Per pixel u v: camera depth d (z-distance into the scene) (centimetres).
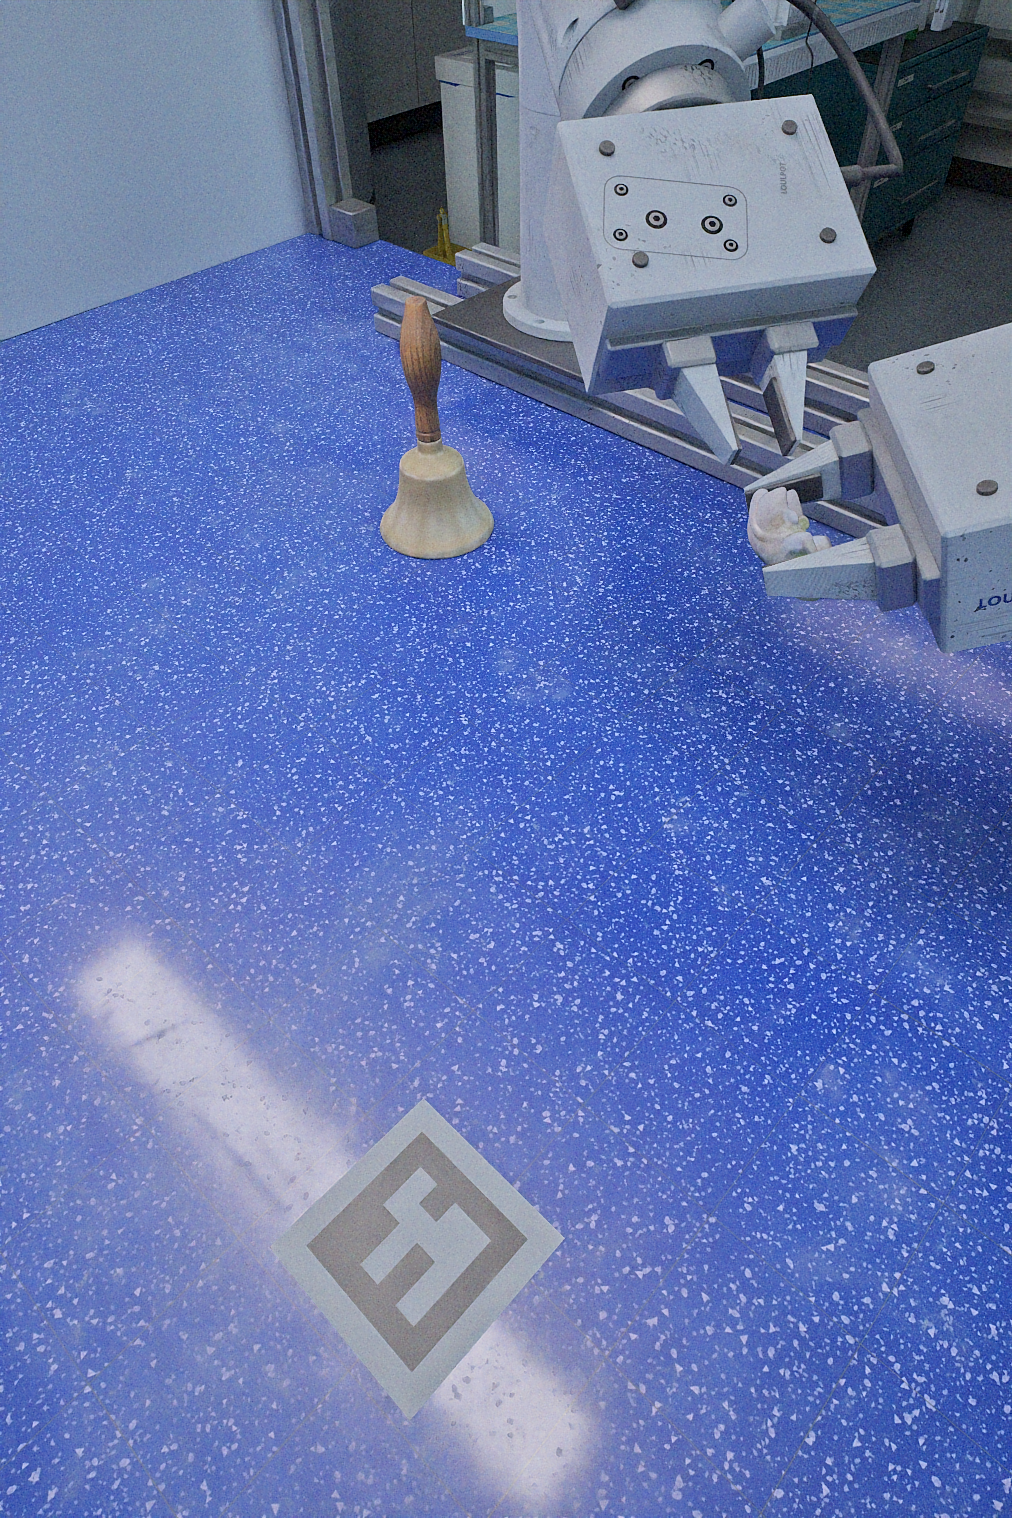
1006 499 28.7
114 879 48.4
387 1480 31.8
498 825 50.4
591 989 43.9
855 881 47.8
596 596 63.4
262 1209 37.6
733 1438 32.5
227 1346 34.4
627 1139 39.3
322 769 53.3
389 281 99.0
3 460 75.8
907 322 273.5
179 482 73.4
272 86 97.3
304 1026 42.8
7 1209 37.7
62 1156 39.1
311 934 46.1
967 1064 41.3
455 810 51.2
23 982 44.5
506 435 77.7
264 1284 35.8
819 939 45.6
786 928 46.0
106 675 58.7
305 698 57.1
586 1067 41.4
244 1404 33.3
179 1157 39.0
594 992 43.8
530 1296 35.4
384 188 355.5
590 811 51.0
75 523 69.8
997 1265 36.0
